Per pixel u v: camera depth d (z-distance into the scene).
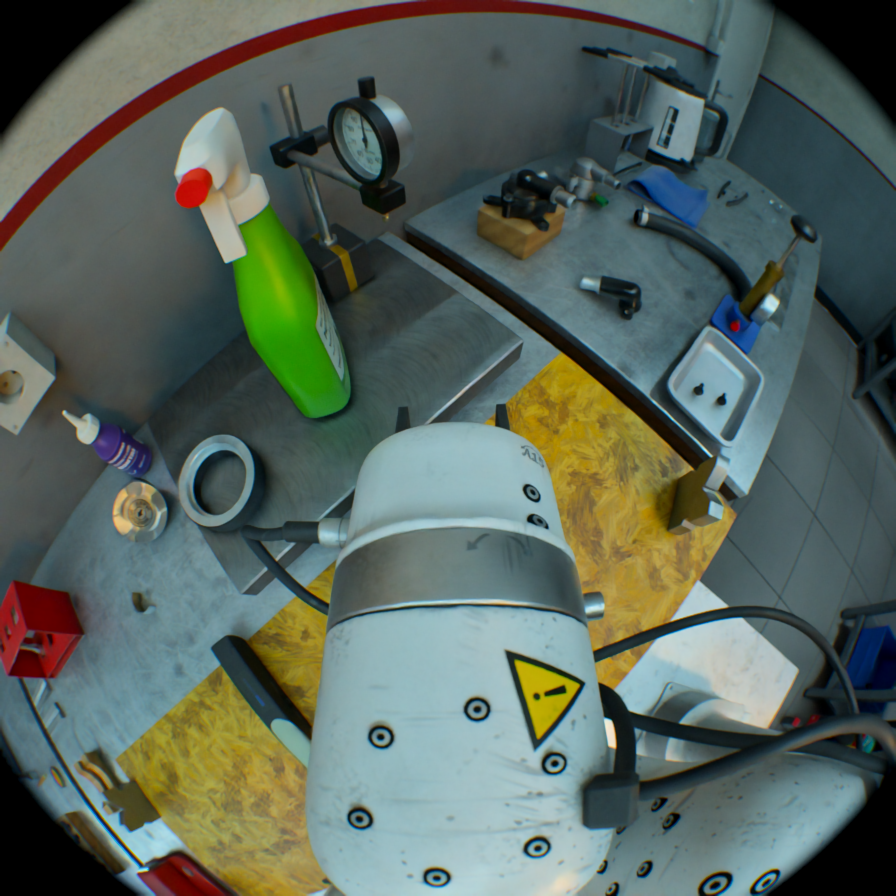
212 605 0.328
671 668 0.441
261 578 0.304
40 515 0.308
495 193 0.551
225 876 0.177
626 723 0.070
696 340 0.411
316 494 0.326
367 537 0.100
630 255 0.498
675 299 0.467
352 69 0.270
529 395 0.408
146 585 0.331
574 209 0.538
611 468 0.378
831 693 0.733
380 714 0.064
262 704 0.264
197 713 0.280
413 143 0.165
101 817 0.170
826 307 1.666
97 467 0.374
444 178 0.511
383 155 0.160
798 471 1.274
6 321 0.157
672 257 0.502
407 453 0.132
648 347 0.435
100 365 0.305
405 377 0.367
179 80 0.157
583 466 0.379
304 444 0.343
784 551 1.152
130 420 0.388
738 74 0.774
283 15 0.161
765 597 1.092
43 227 0.151
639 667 0.446
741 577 1.131
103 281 0.250
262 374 0.372
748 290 0.450
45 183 0.122
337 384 0.319
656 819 0.059
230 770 0.257
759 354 0.437
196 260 0.331
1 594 0.253
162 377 0.396
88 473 0.364
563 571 0.096
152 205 0.242
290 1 0.149
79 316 0.248
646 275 0.483
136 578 0.333
